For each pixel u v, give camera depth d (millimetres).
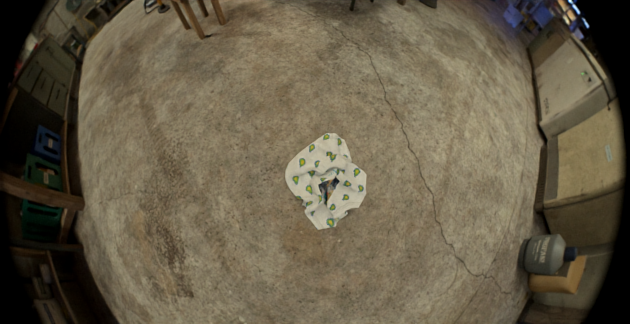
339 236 549
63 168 449
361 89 679
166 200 561
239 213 560
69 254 417
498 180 600
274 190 580
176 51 750
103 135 626
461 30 882
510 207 568
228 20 804
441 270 515
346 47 739
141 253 502
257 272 516
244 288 500
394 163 608
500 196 581
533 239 444
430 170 605
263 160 603
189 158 601
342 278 516
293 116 643
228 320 465
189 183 579
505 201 575
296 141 621
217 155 605
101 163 587
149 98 672
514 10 976
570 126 375
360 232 552
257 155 607
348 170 579
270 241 542
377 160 610
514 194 583
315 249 538
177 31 806
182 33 795
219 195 572
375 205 573
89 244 474
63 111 551
